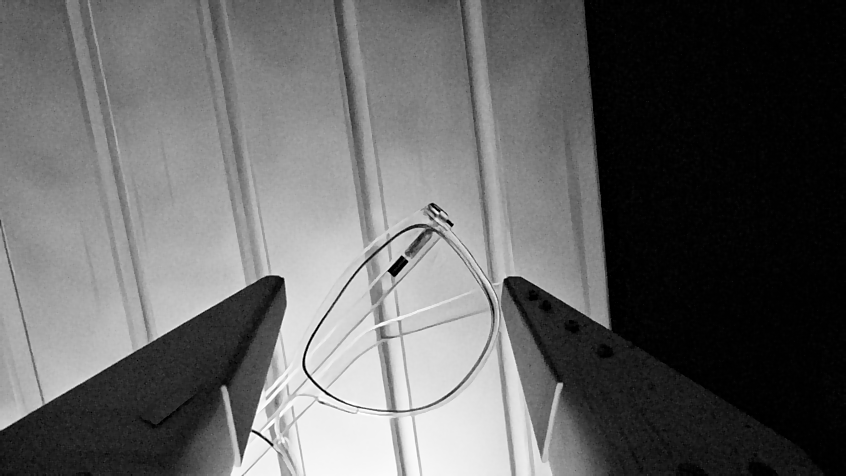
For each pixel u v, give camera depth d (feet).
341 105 0.628
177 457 0.241
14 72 0.600
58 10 0.595
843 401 3.146
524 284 0.438
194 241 0.637
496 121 0.643
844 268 3.328
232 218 0.636
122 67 0.607
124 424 0.253
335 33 0.620
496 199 0.693
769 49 3.122
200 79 0.614
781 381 3.376
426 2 0.619
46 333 0.640
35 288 0.632
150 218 0.630
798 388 3.161
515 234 0.661
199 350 0.322
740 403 3.401
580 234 0.666
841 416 3.158
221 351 0.323
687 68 3.105
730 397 3.392
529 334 0.366
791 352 3.167
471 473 0.698
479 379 0.682
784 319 3.177
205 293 0.646
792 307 3.340
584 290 0.676
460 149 0.643
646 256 3.236
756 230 3.259
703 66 3.110
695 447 0.247
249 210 0.675
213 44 0.634
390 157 0.639
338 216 0.644
